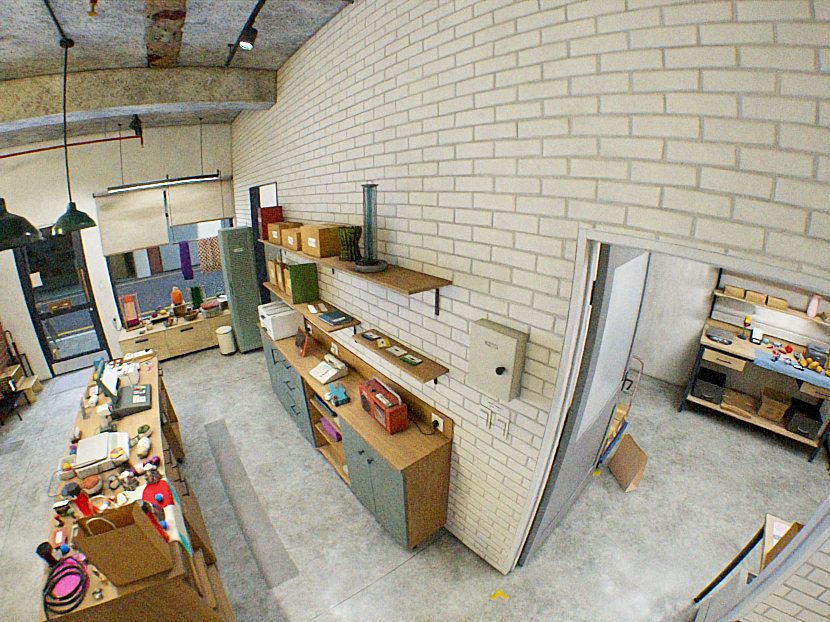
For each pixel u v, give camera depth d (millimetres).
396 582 1613
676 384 3504
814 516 528
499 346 1241
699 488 2012
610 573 1532
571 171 947
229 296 4135
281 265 2888
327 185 2159
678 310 3364
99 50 1307
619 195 852
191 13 1303
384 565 1727
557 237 1048
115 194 3417
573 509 2080
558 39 828
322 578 1599
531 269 1153
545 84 916
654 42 627
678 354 3441
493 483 1543
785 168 489
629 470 2170
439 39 1170
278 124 2695
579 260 1004
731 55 495
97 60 1413
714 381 3002
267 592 1447
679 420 2881
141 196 3688
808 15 315
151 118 3120
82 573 662
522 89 982
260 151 3247
